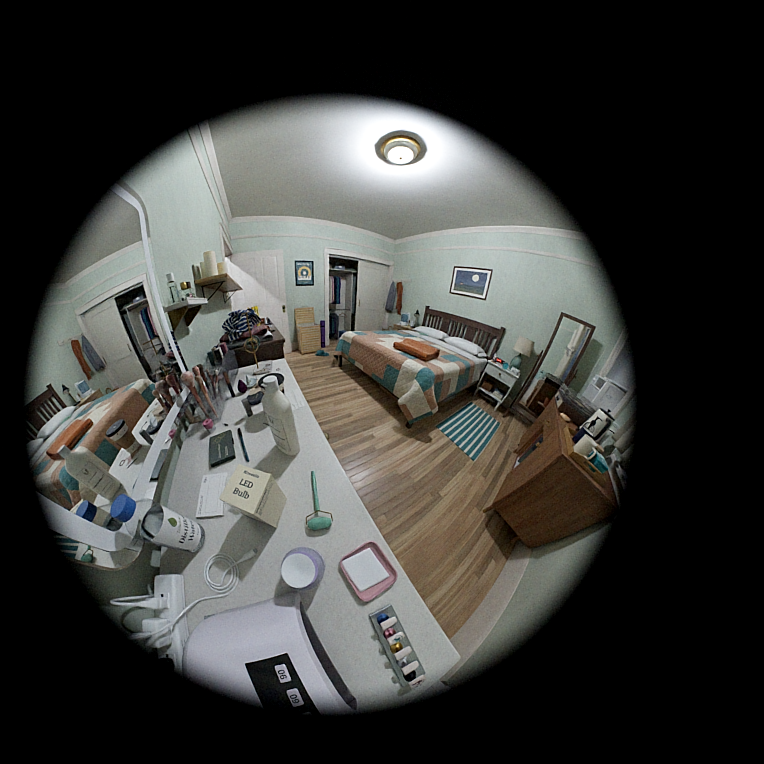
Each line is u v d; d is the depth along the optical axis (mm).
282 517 248
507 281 1104
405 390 1347
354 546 208
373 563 180
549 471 313
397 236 2210
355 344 1964
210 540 189
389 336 2090
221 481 286
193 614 79
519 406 1462
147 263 171
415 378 1224
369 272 2869
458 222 1115
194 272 552
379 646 75
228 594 123
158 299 248
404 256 2500
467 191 520
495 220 702
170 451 317
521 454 792
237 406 516
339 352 2315
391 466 1116
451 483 939
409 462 1133
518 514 435
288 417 291
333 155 484
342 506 269
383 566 175
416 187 750
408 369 1276
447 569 497
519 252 753
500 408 1670
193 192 294
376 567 174
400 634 77
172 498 233
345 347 2189
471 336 1950
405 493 932
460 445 1215
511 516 474
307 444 393
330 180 837
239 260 1757
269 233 1726
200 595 108
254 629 70
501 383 1658
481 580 377
